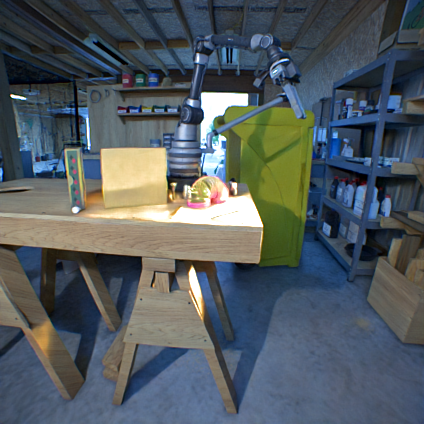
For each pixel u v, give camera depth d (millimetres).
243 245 613
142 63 5017
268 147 1794
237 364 1132
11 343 1164
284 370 1095
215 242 615
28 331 823
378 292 1480
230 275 1966
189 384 1017
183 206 751
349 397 956
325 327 1377
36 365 1053
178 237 617
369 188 1645
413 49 1474
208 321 819
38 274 1810
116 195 703
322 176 2630
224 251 620
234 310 1543
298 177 1874
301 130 1778
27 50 3876
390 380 1031
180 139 958
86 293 1629
